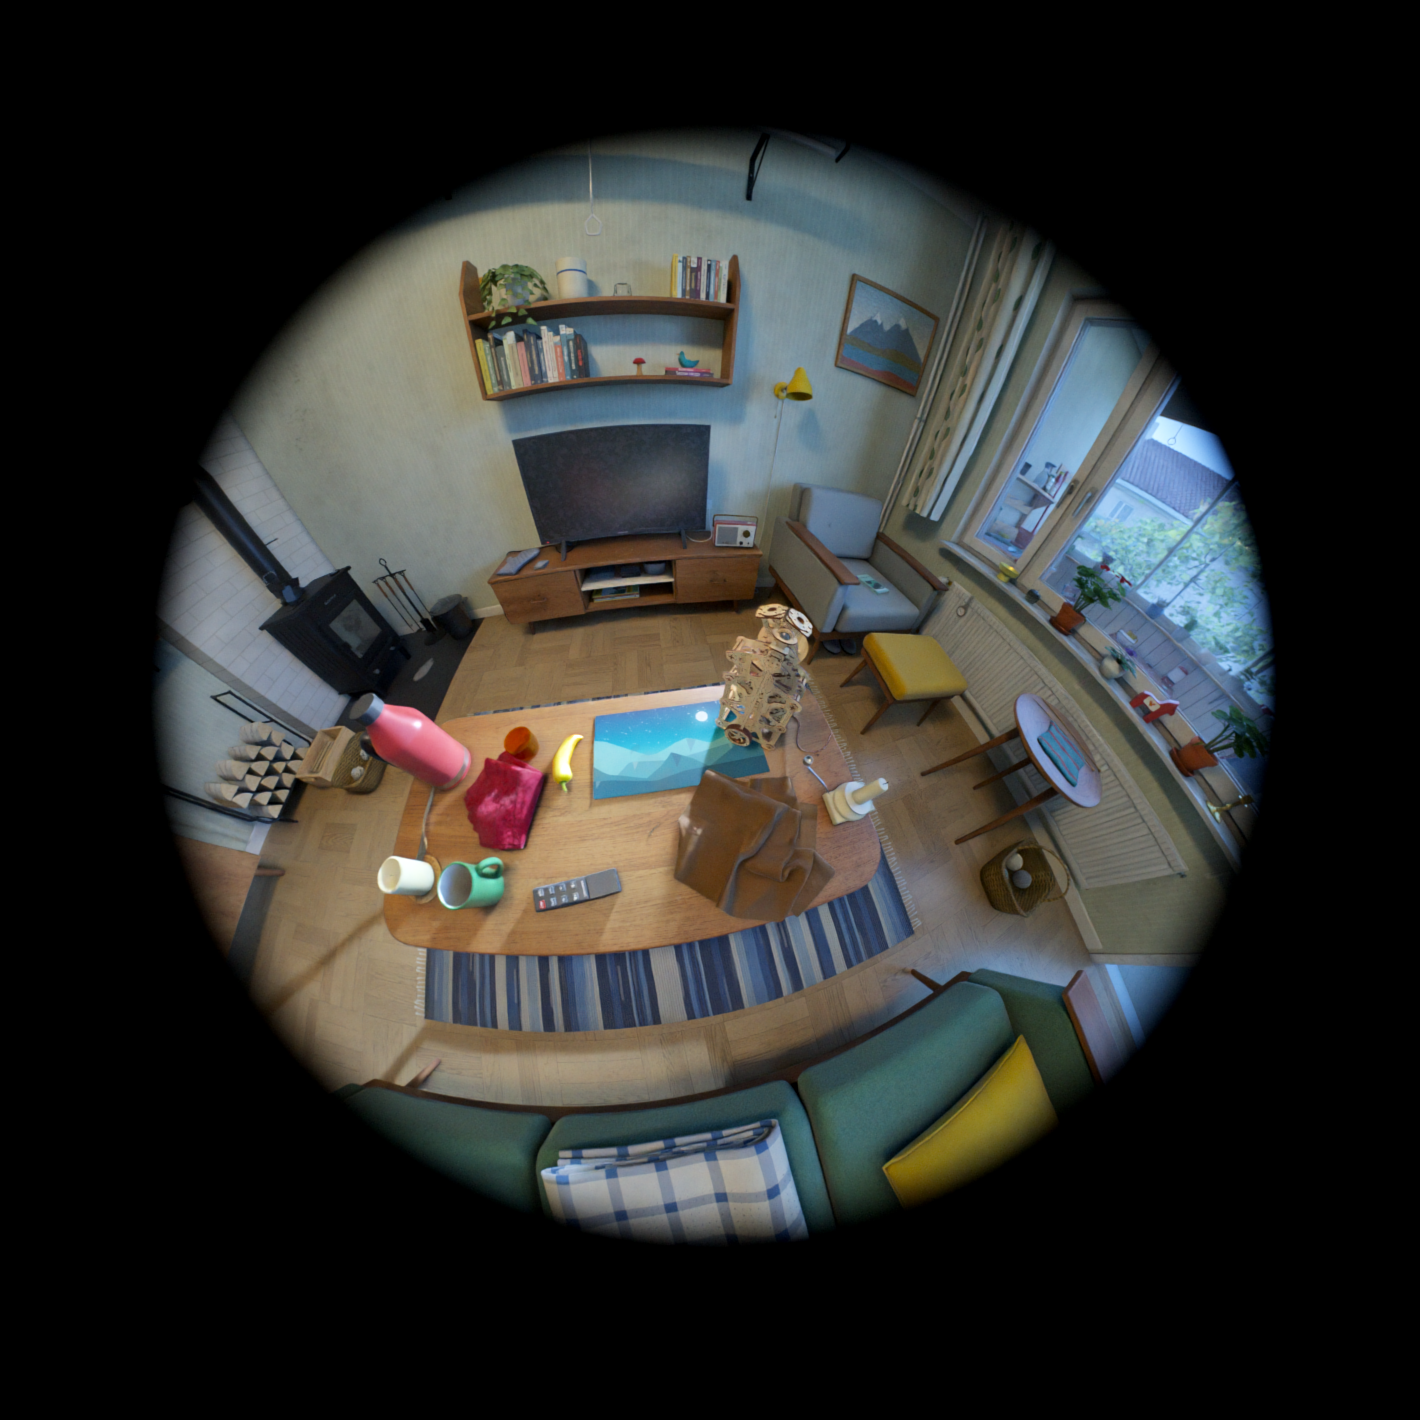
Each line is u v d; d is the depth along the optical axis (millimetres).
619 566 1513
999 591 1015
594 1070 398
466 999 448
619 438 945
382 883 264
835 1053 352
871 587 1290
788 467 1335
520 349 572
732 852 463
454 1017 401
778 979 613
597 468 1024
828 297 630
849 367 884
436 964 488
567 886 385
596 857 438
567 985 552
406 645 1418
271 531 511
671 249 454
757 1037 498
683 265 466
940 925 681
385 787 830
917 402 1022
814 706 693
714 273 500
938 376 850
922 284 518
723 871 441
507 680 1294
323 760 742
